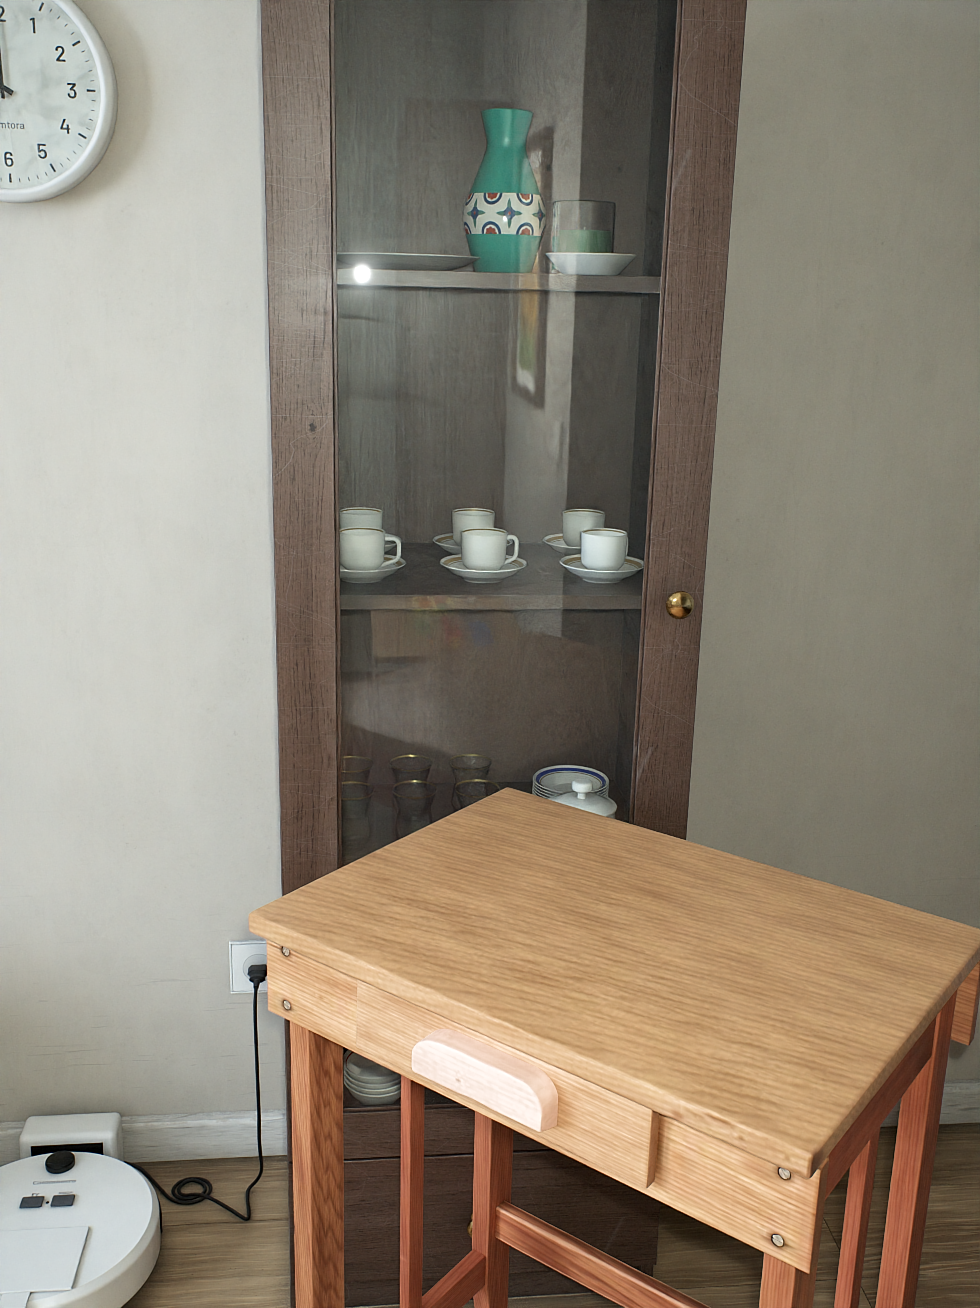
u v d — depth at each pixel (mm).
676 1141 1012
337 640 1517
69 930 2007
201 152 1719
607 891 1306
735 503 1932
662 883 1327
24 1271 1759
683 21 1367
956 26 1778
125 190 1722
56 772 1934
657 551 1525
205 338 1785
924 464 1947
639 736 1588
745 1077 1001
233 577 1881
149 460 1822
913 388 1913
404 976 1135
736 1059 1024
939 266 1867
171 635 1895
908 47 1779
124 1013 2056
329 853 1587
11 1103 2079
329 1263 1391
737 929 1235
